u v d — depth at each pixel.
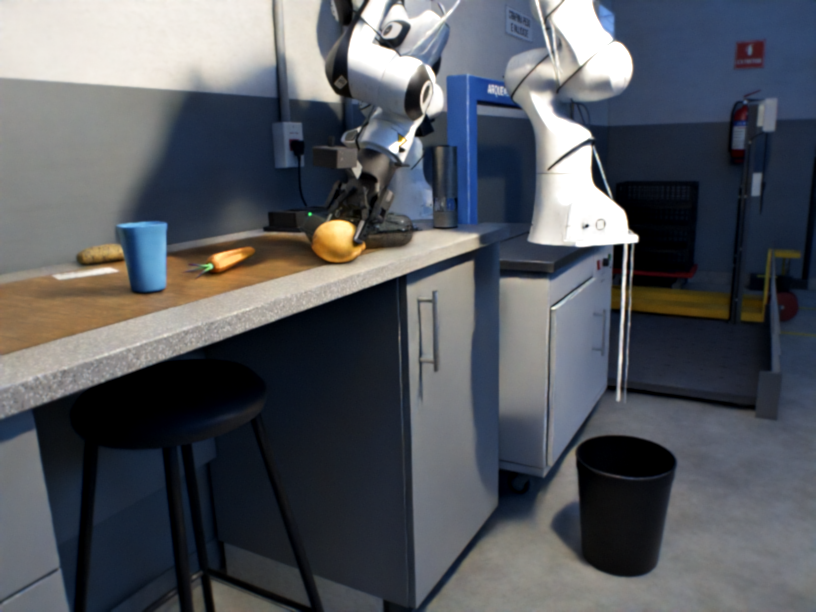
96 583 1.431
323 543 1.537
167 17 1.465
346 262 1.180
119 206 1.403
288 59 1.838
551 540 1.856
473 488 1.679
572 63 1.225
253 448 1.584
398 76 1.070
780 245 4.872
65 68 1.266
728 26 4.727
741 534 1.846
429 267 1.349
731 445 2.396
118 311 0.851
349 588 1.528
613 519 1.640
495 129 3.214
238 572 1.719
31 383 0.601
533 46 3.592
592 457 1.825
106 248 1.251
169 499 0.994
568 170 1.286
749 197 3.661
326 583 1.562
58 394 0.626
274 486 1.193
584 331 2.205
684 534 1.859
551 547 1.823
